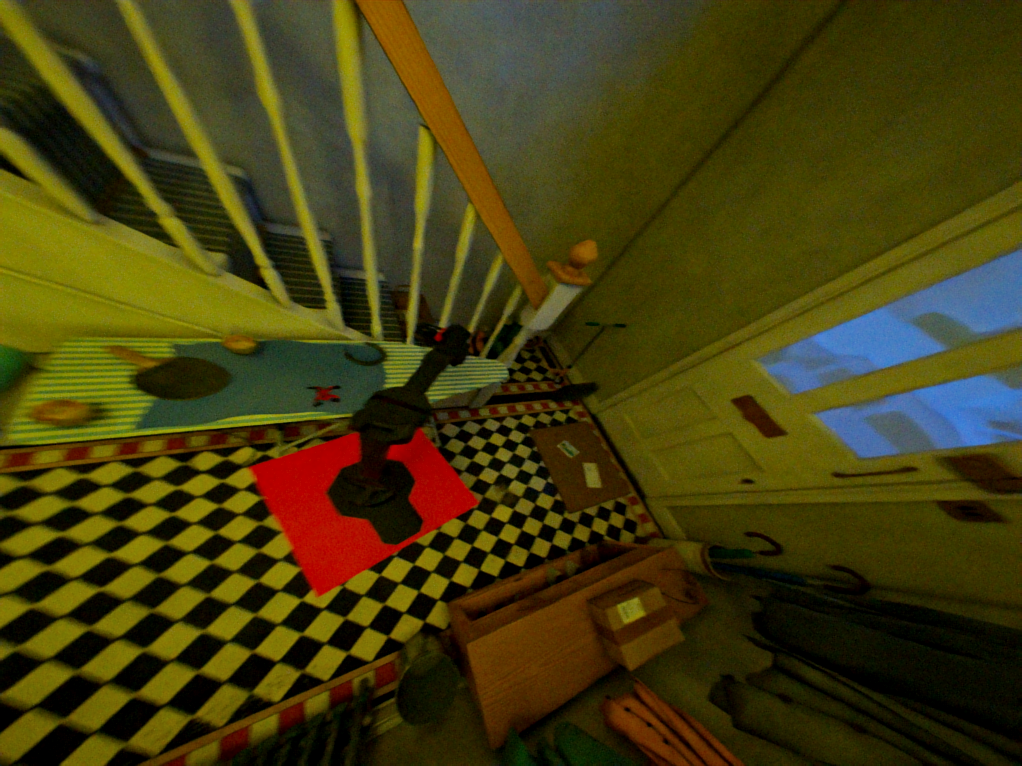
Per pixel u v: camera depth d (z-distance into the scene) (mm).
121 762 782
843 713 507
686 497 1617
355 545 638
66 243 483
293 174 468
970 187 760
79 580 946
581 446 1977
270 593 1069
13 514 986
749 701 588
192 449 1260
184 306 656
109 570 978
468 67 848
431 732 841
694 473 1583
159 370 641
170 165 829
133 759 790
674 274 1496
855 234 944
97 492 1083
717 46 930
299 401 715
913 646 627
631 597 949
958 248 788
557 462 1832
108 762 776
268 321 759
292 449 1388
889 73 842
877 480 984
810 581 1155
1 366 550
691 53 932
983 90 726
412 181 1111
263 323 762
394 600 1171
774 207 1110
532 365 2342
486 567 1350
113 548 1011
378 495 644
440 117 428
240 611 1018
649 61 927
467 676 979
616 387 1973
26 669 819
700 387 1467
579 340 2238
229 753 842
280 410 687
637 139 1149
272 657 978
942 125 781
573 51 866
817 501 1116
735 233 1235
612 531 1673
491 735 729
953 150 773
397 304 1604
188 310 669
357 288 1348
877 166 885
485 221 610
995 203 725
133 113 789
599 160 1195
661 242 1532
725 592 1220
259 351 762
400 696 912
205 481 1207
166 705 857
